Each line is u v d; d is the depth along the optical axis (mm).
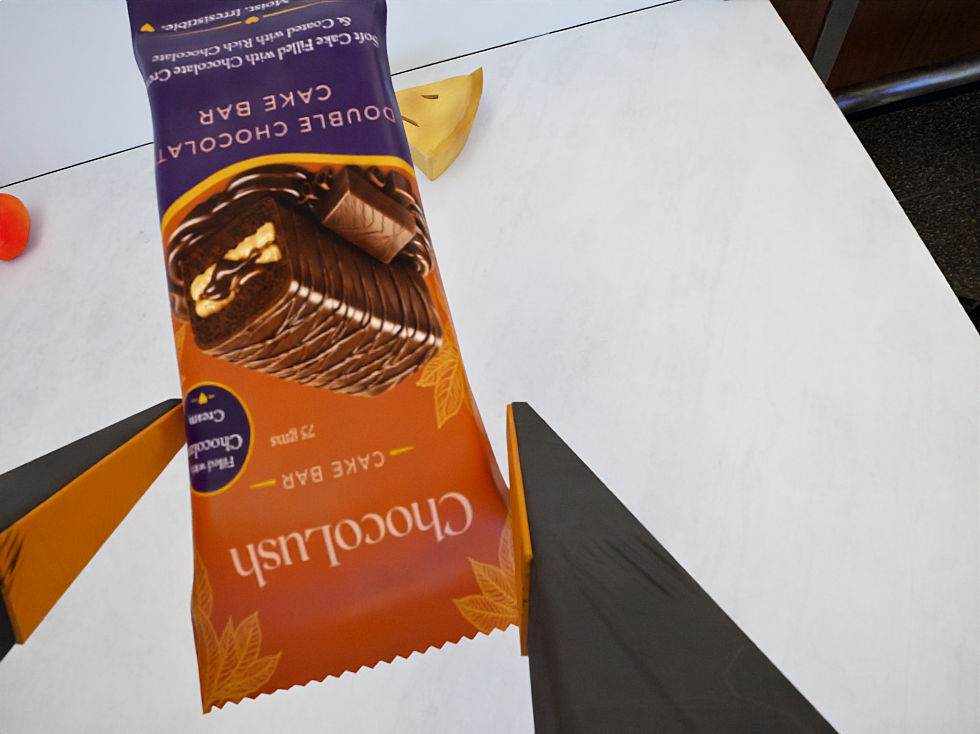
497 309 480
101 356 519
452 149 516
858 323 432
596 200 508
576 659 69
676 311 457
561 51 586
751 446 408
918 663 343
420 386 142
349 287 150
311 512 133
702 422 420
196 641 134
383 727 372
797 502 389
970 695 333
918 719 332
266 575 132
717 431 416
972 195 1239
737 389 425
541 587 84
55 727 399
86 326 535
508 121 559
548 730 66
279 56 170
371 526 134
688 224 486
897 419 401
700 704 63
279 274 150
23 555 98
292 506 133
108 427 136
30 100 553
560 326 466
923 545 368
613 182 513
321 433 138
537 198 518
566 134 542
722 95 535
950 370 408
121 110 582
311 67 168
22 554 98
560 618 76
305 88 167
